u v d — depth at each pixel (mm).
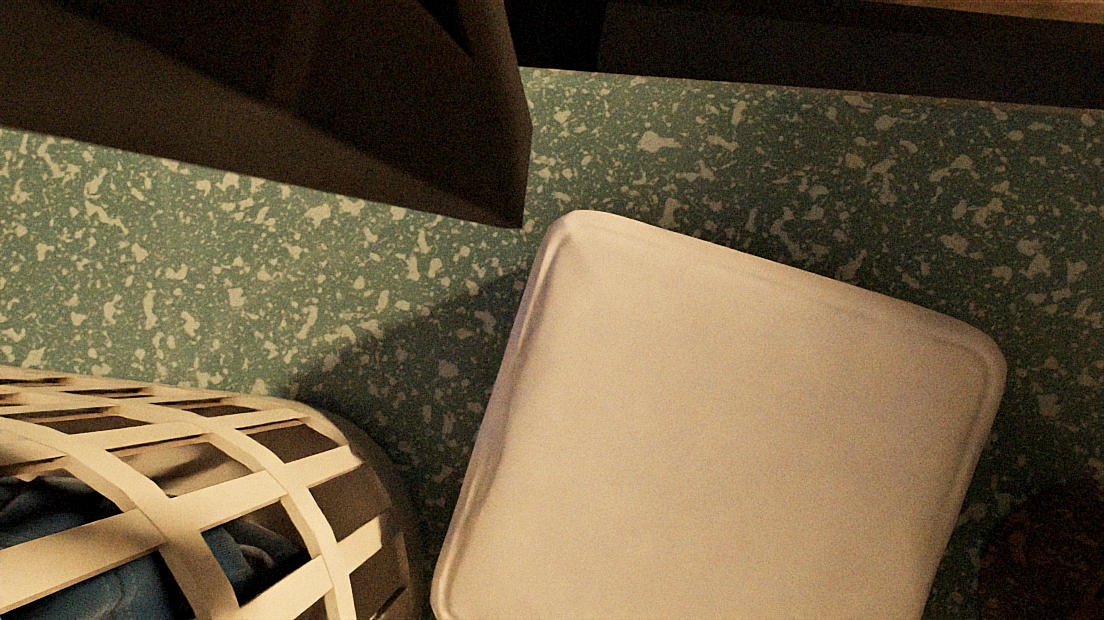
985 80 821
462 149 54
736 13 383
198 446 245
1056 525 184
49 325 258
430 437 237
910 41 833
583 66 990
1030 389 211
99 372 255
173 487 246
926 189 216
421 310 238
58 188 258
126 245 254
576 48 991
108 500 223
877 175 218
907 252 216
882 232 217
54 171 258
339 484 237
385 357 240
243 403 223
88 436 145
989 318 213
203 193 250
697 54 868
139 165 254
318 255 244
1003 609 188
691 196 226
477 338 235
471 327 236
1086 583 157
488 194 61
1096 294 209
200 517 141
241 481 161
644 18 877
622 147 229
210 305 249
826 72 846
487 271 235
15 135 261
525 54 1002
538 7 1000
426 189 51
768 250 222
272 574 208
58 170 258
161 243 252
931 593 214
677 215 226
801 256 221
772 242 222
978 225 214
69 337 257
